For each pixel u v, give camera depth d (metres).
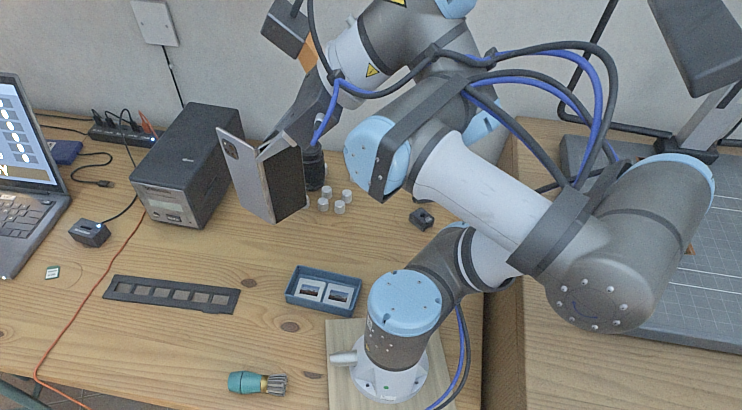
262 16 0.745
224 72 0.851
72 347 0.666
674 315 0.510
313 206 0.852
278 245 0.792
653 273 0.268
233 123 0.833
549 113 0.787
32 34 0.868
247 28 0.768
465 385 0.638
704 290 0.532
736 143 0.650
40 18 0.834
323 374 0.645
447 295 0.492
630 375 0.498
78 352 0.661
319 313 0.708
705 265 0.555
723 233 0.588
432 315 0.450
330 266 0.765
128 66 0.885
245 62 0.824
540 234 0.292
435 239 0.542
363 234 0.811
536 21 0.667
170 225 0.817
